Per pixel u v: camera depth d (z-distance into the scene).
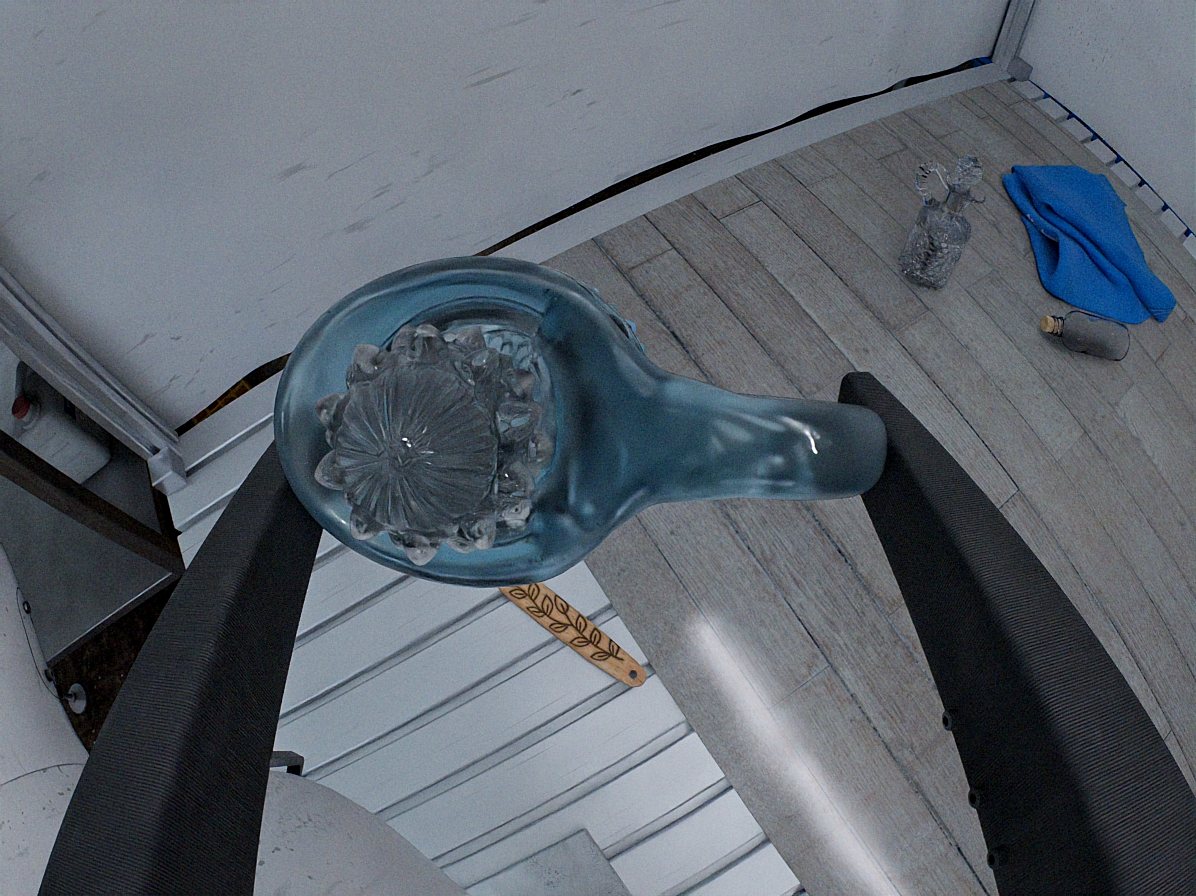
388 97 0.419
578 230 0.608
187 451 0.530
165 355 0.474
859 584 0.452
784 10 0.524
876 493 0.087
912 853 0.364
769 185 0.624
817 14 0.550
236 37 0.311
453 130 0.475
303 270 0.502
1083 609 0.426
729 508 0.483
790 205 0.611
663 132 0.607
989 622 0.058
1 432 0.606
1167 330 0.537
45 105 0.255
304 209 0.456
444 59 0.416
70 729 0.152
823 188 0.621
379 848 0.138
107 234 0.360
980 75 0.733
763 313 0.555
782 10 0.524
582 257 0.590
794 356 0.536
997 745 0.054
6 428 1.200
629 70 0.519
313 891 0.107
